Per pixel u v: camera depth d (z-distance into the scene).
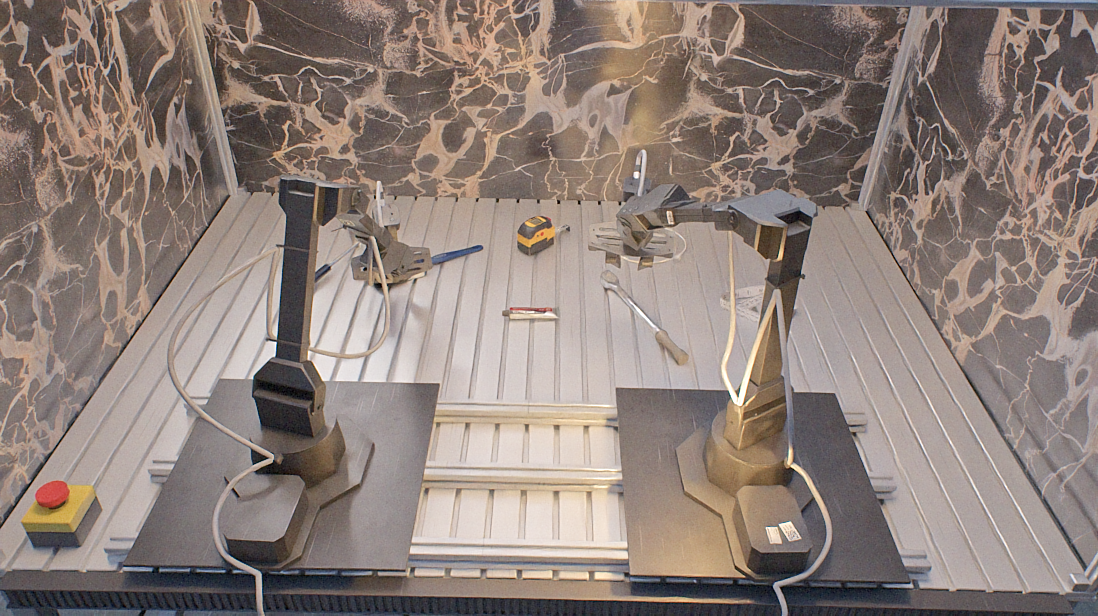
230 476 1.235
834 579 1.122
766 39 1.810
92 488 1.206
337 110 1.917
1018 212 1.378
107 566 1.158
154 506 1.199
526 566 1.161
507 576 1.157
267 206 1.987
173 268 1.738
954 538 1.229
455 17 1.790
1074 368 1.224
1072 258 1.235
